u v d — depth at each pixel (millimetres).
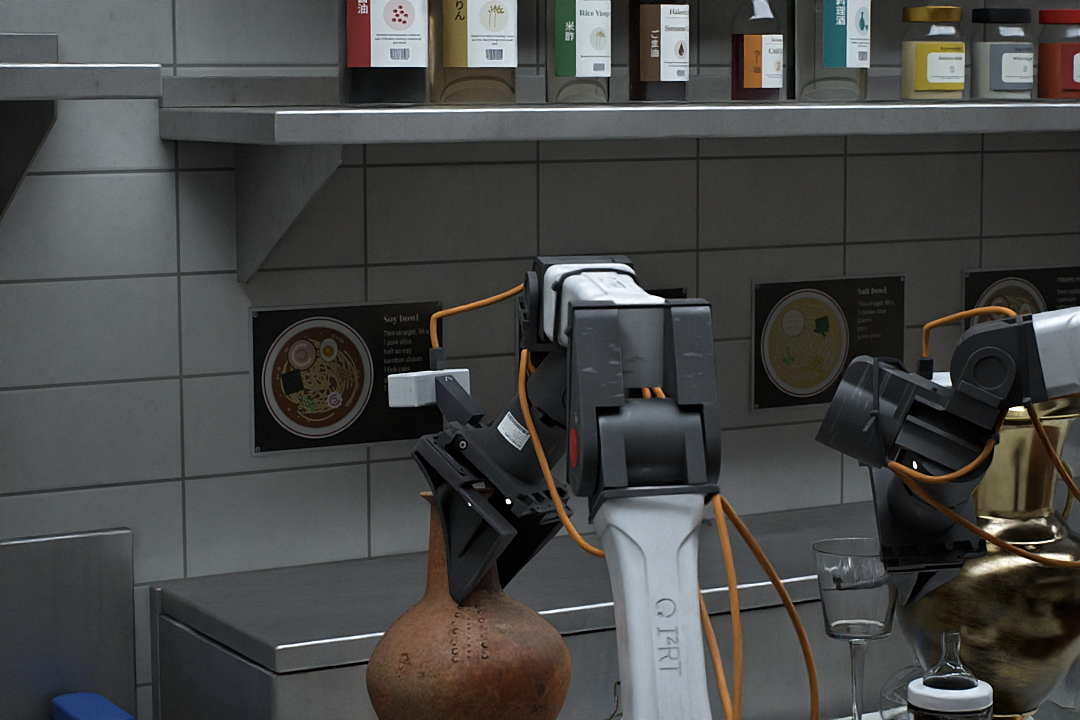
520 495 1773
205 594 2239
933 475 1679
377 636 2080
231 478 2330
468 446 1788
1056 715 2282
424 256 2412
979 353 1657
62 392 2235
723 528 1475
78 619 2242
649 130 2197
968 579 2007
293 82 2304
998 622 2000
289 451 2356
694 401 1506
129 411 2270
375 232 2382
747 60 2368
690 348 1515
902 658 2386
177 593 2243
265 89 2290
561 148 2480
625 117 2183
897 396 1694
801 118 2282
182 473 2304
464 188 2428
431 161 2406
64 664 2239
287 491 2362
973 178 2762
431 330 1852
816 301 2663
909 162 2712
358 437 2393
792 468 2672
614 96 2488
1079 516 2623
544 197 2476
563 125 2151
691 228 2572
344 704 2075
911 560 1767
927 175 2727
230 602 2204
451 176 2419
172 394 2290
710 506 2621
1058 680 2049
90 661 2252
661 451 1497
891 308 2717
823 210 2658
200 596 2230
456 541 1795
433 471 1793
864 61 2443
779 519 2613
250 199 2266
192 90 2253
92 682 2255
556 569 2349
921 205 2727
